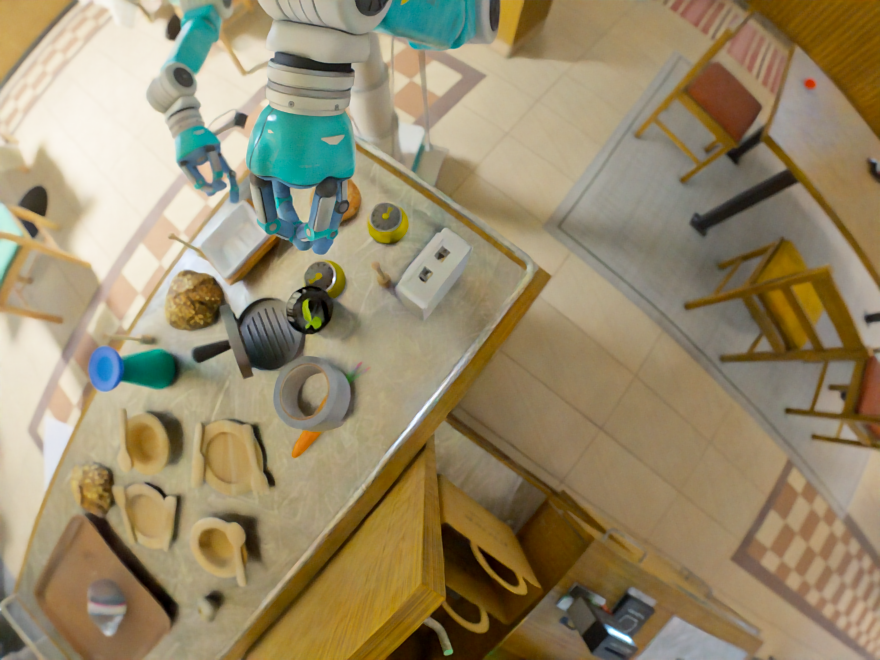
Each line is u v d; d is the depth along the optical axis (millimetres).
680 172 1707
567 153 1691
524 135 1692
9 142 1609
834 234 1738
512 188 1658
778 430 1583
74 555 492
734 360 1508
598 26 1810
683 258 1653
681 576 1081
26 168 1555
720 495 1542
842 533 1532
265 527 529
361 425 554
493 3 328
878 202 940
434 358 568
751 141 1552
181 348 554
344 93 205
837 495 1554
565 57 1764
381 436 553
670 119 1744
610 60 1780
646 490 1536
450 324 574
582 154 1694
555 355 1586
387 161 523
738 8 1951
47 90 1662
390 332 570
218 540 516
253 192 232
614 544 773
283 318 559
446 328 573
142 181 1604
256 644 502
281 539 528
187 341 555
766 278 1159
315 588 455
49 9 1541
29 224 1535
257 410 549
